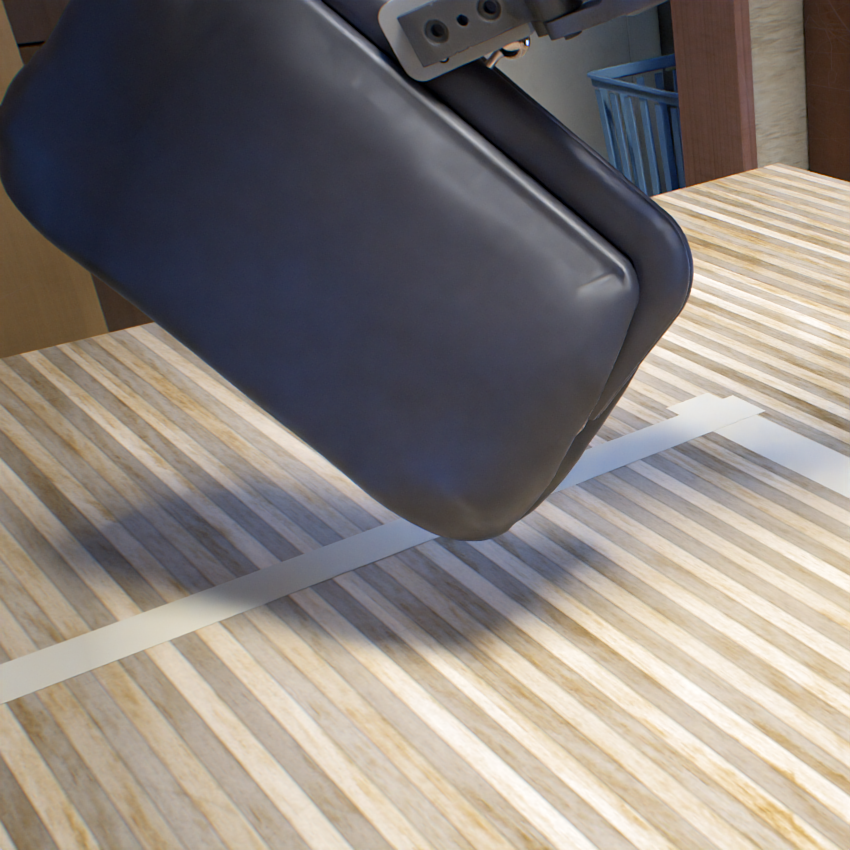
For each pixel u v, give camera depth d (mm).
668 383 655
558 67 2802
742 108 1605
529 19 392
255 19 405
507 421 412
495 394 410
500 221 406
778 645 460
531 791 402
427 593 499
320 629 482
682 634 468
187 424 637
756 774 403
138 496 577
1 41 1072
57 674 467
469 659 462
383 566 518
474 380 410
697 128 1672
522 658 461
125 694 456
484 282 407
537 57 2764
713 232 856
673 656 457
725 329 713
